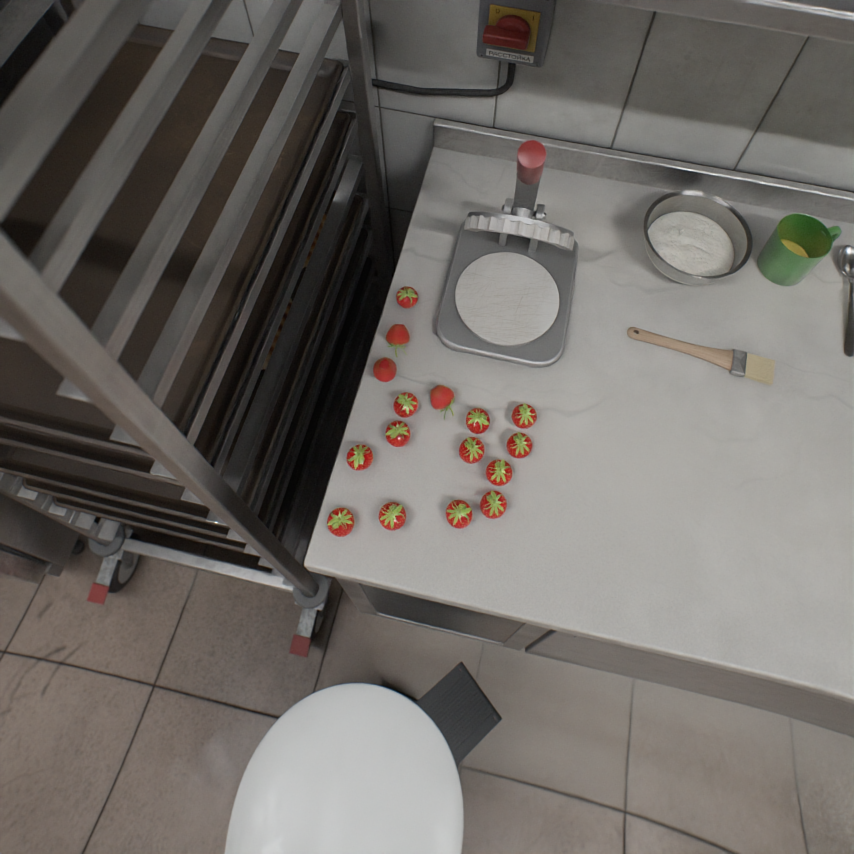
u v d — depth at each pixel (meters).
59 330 0.460
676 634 0.858
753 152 1.145
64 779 1.447
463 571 0.888
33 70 0.421
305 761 0.977
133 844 1.401
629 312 1.092
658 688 1.551
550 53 1.064
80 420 0.778
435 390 0.981
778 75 1.013
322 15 0.983
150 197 0.942
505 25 0.936
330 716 1.007
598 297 1.104
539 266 1.099
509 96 1.153
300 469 1.287
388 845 0.935
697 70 1.035
